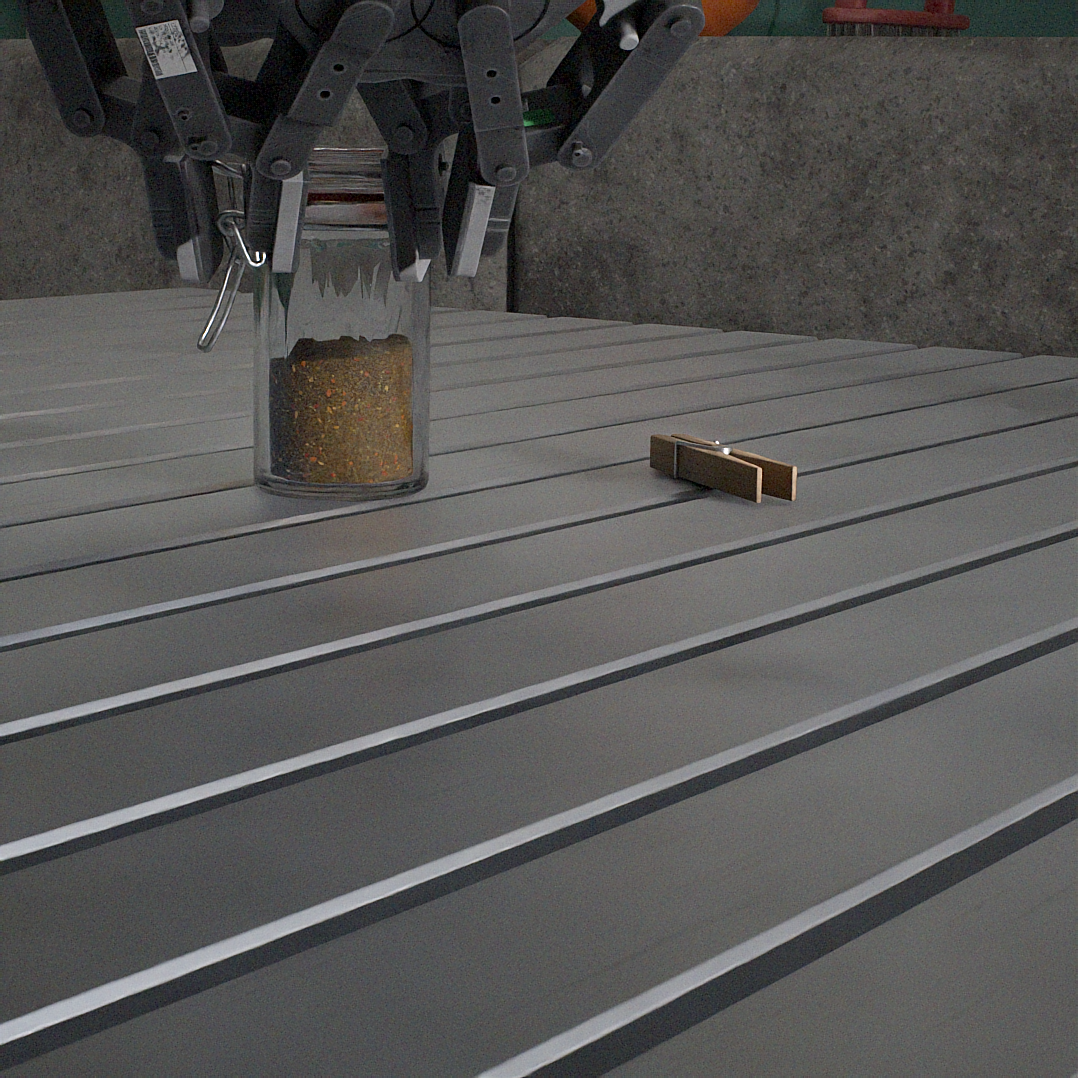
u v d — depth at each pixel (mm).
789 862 364
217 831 374
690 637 517
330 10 558
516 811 388
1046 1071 286
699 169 1524
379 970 315
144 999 312
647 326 1246
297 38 566
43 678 470
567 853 366
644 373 1027
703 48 1525
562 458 776
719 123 1511
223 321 677
